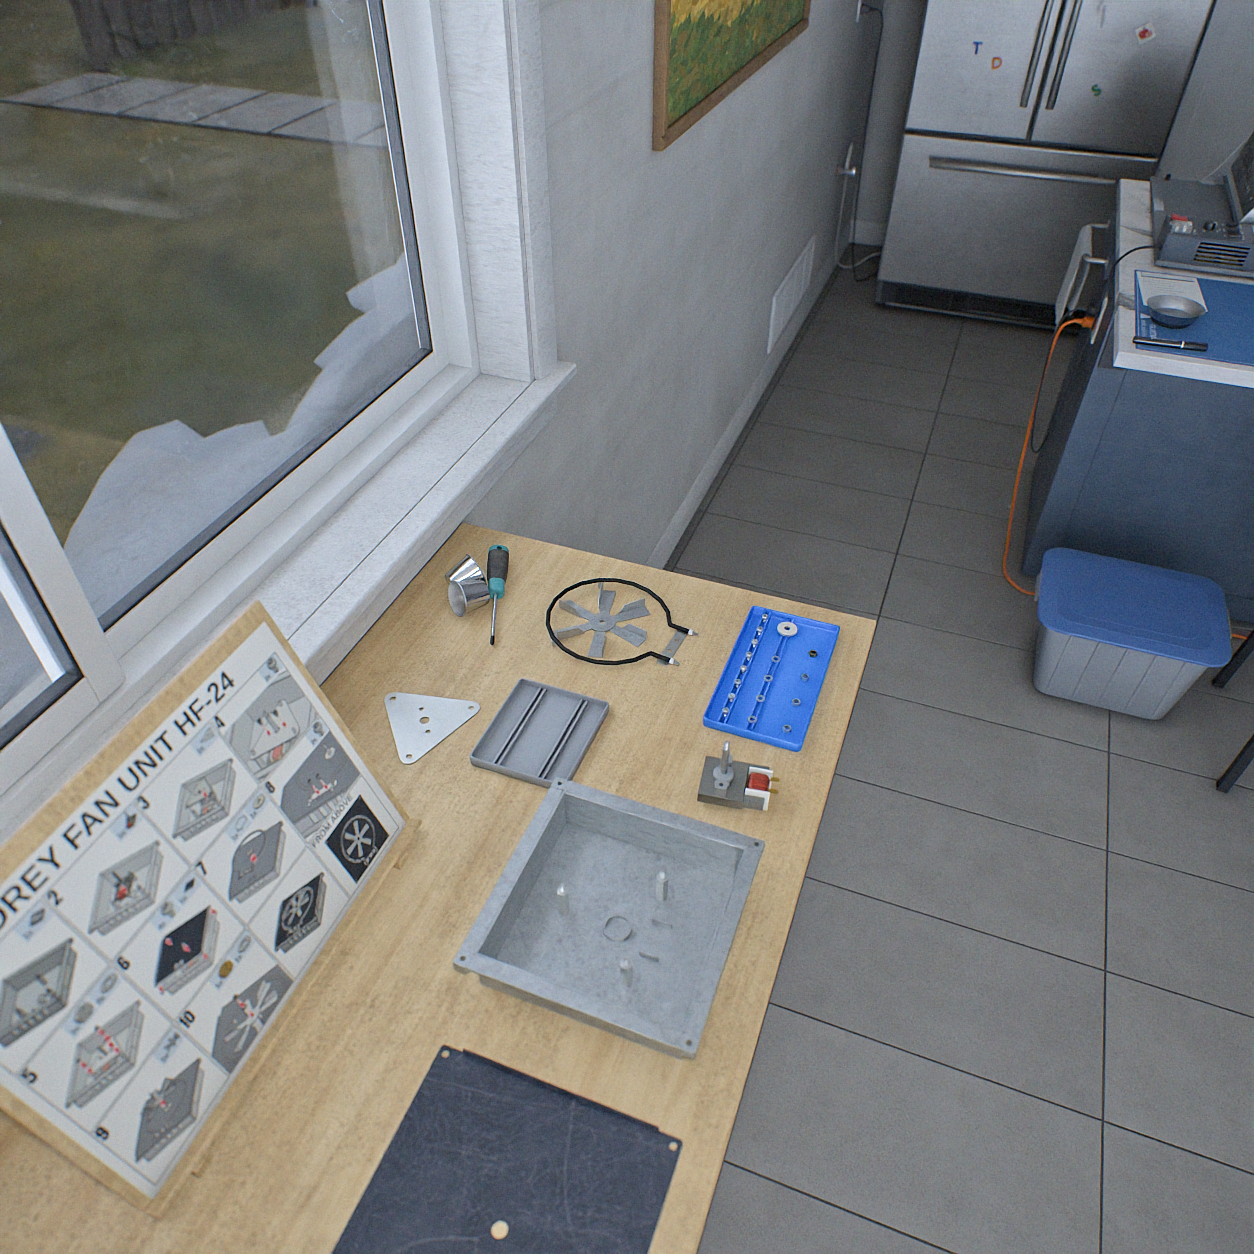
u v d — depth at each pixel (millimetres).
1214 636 2255
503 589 1416
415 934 1021
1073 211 3638
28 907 745
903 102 4335
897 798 2228
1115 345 1951
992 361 3841
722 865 1062
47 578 976
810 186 3598
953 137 3637
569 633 1359
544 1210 825
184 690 872
